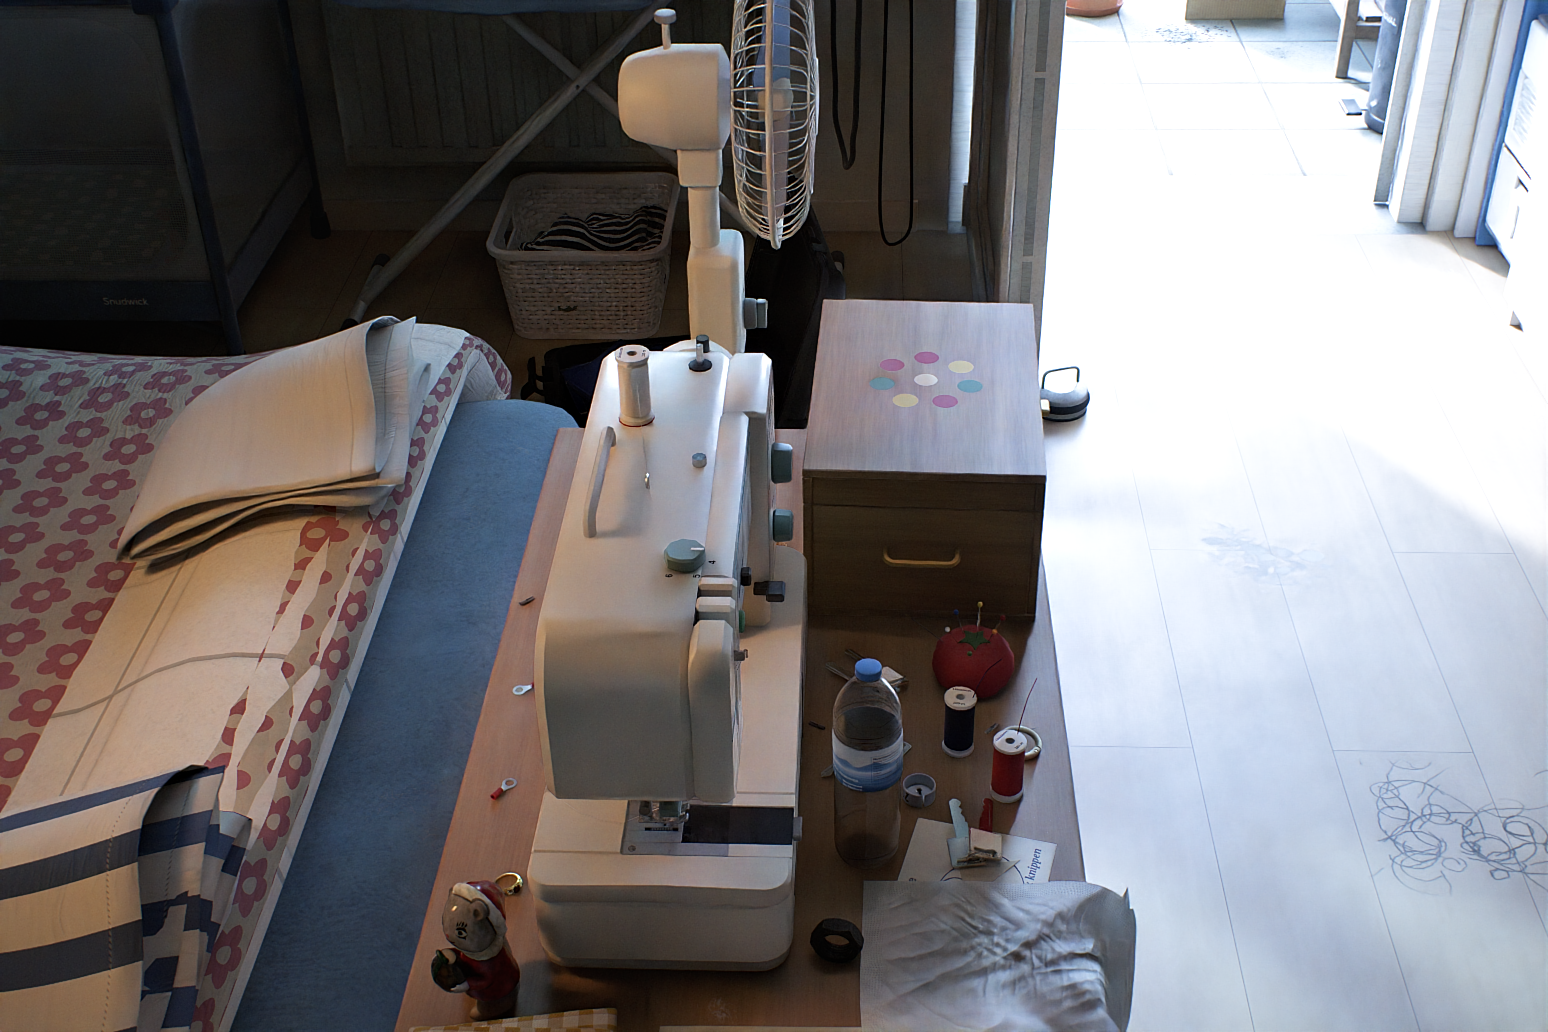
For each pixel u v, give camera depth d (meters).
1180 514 2.979
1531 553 2.869
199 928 1.313
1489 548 2.883
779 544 1.655
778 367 3.160
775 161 3.735
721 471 1.233
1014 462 1.483
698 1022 1.204
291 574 1.763
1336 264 3.708
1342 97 4.446
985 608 1.547
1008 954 1.242
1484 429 3.175
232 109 3.352
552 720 1.099
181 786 1.413
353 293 3.691
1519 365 3.355
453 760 1.730
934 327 1.675
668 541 1.165
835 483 1.486
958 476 1.473
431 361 2.133
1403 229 3.828
